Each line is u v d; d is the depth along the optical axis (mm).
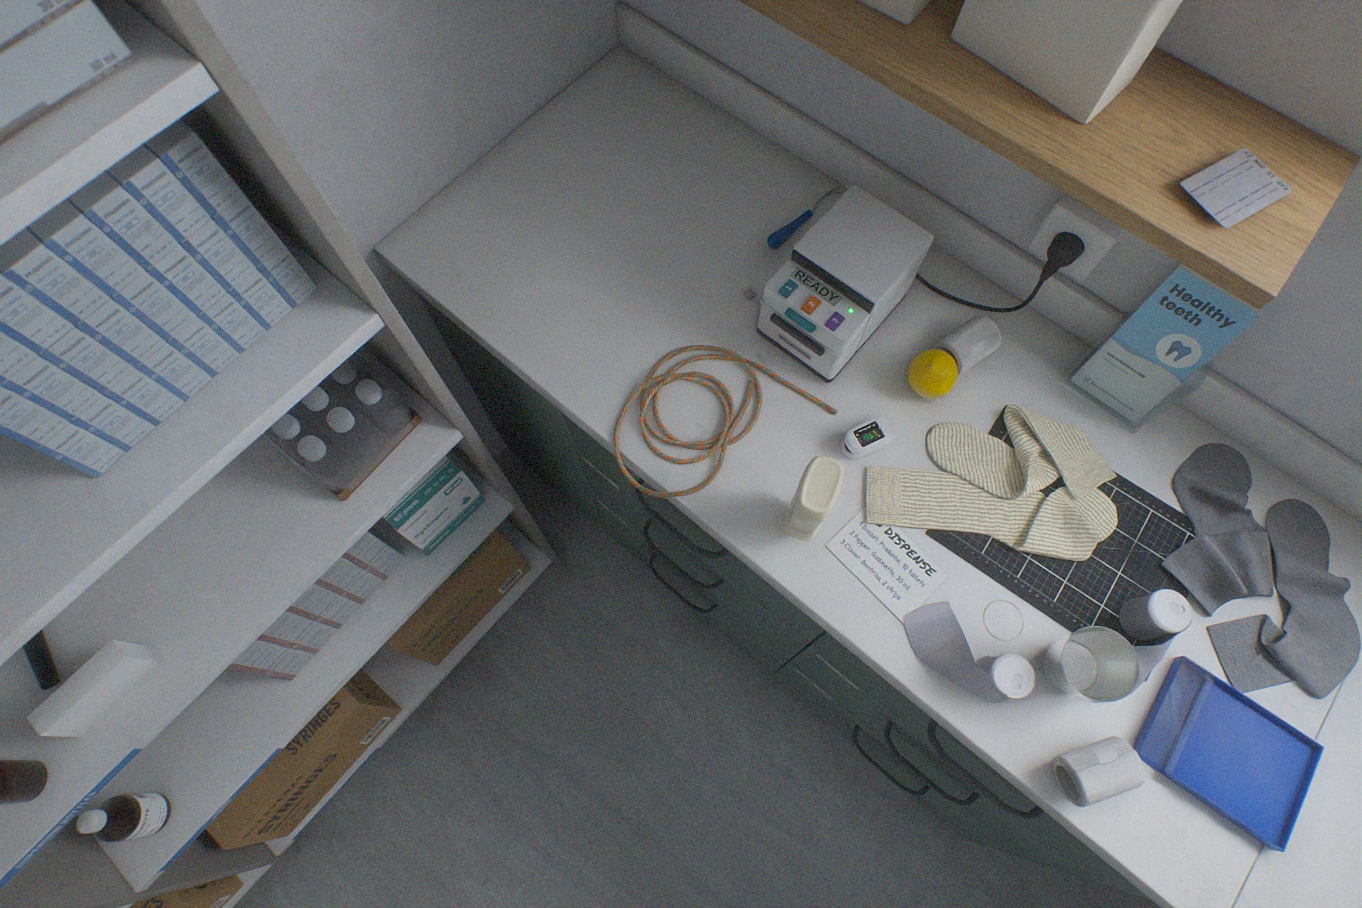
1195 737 814
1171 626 805
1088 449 941
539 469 1710
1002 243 987
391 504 1006
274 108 828
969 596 882
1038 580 886
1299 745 810
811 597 882
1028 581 886
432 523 1241
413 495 1184
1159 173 638
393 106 953
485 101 1073
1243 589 847
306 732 1379
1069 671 843
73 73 451
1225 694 831
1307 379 840
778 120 1101
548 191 1109
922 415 970
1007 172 915
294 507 988
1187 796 799
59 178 448
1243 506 885
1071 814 793
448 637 1585
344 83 877
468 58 1000
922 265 1058
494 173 1122
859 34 701
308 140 887
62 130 451
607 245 1072
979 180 952
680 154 1135
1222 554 894
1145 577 887
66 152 444
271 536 973
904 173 1031
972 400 978
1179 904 761
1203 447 950
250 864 1413
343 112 901
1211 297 805
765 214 1092
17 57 424
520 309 1032
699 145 1141
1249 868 773
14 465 690
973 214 1000
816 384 987
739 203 1100
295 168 570
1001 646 860
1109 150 648
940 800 1331
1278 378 865
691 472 942
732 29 1051
